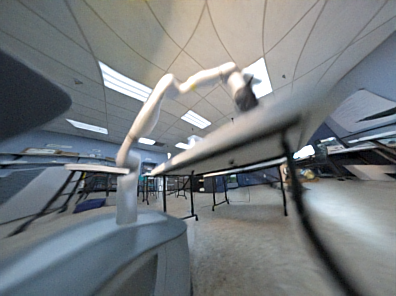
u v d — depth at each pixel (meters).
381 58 1.530
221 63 1.607
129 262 0.147
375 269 0.349
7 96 0.316
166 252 0.203
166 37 1.108
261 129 0.180
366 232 0.495
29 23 1.084
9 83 0.316
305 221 0.149
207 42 1.214
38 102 0.352
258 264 0.328
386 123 1.672
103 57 1.239
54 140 2.874
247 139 0.230
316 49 1.367
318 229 0.141
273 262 0.331
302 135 0.232
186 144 5.660
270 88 2.139
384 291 0.303
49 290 0.138
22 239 0.743
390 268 0.359
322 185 1.394
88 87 1.613
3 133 0.325
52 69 1.398
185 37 1.131
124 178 0.328
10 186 1.279
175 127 3.846
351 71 1.768
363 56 1.607
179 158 0.424
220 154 0.294
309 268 0.319
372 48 1.537
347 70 1.760
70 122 2.507
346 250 0.392
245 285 0.275
